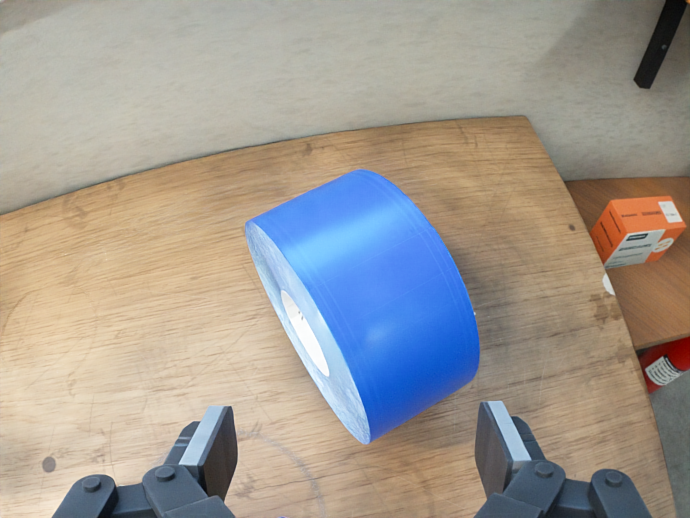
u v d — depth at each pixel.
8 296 0.412
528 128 0.404
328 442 0.340
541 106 0.404
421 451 0.330
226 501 0.336
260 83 0.368
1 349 0.396
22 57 0.297
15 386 0.383
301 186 0.407
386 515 0.320
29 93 0.330
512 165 0.392
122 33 0.301
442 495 0.319
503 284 0.359
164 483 0.130
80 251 0.415
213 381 0.364
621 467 0.304
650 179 0.505
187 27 0.307
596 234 0.465
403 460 0.330
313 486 0.332
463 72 0.367
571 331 0.341
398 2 0.300
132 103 0.365
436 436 0.332
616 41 0.314
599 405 0.321
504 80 0.375
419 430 0.335
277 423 0.349
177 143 0.417
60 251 0.418
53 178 0.425
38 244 0.425
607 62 0.340
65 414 0.370
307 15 0.309
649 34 0.297
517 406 0.330
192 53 0.330
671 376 1.015
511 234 0.371
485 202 0.383
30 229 0.432
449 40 0.334
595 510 0.104
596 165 0.491
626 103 0.389
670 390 1.146
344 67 0.360
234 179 0.418
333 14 0.310
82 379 0.377
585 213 0.500
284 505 0.331
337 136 0.421
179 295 0.389
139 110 0.374
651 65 0.321
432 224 0.382
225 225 0.404
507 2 0.293
